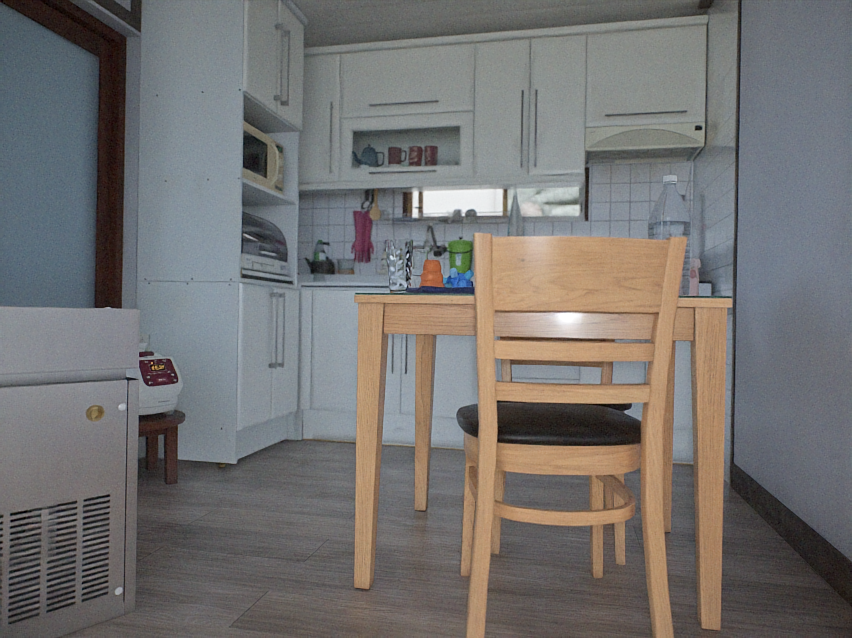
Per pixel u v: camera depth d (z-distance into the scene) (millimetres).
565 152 3292
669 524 1983
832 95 1658
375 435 1528
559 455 1260
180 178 2779
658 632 1230
